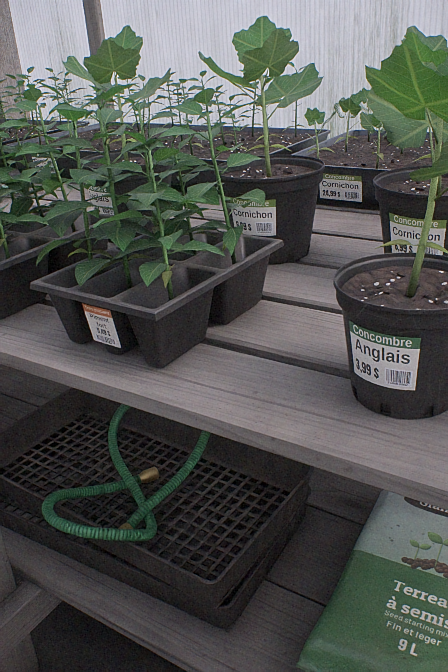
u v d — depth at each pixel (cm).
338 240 75.8
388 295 41.2
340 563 100.1
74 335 54.6
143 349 49.9
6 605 99.3
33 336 57.4
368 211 86.3
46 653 114.1
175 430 119.2
